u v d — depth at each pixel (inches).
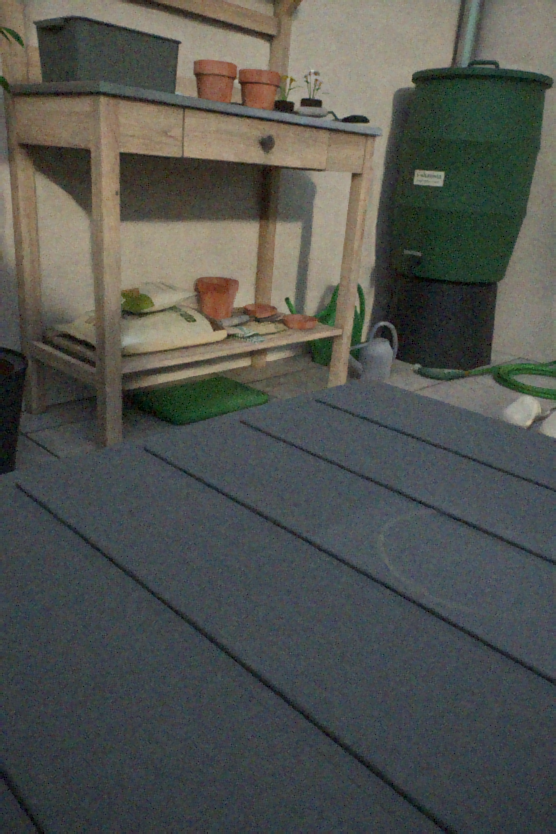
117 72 59.75
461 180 96.67
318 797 7.83
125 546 12.48
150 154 58.80
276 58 85.65
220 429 18.34
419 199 100.67
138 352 67.58
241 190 89.73
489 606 11.61
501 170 96.16
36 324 72.35
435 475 16.58
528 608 11.65
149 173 78.88
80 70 57.65
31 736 8.33
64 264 74.63
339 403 21.21
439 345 106.73
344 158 77.02
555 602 11.89
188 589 11.38
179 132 60.23
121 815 7.44
